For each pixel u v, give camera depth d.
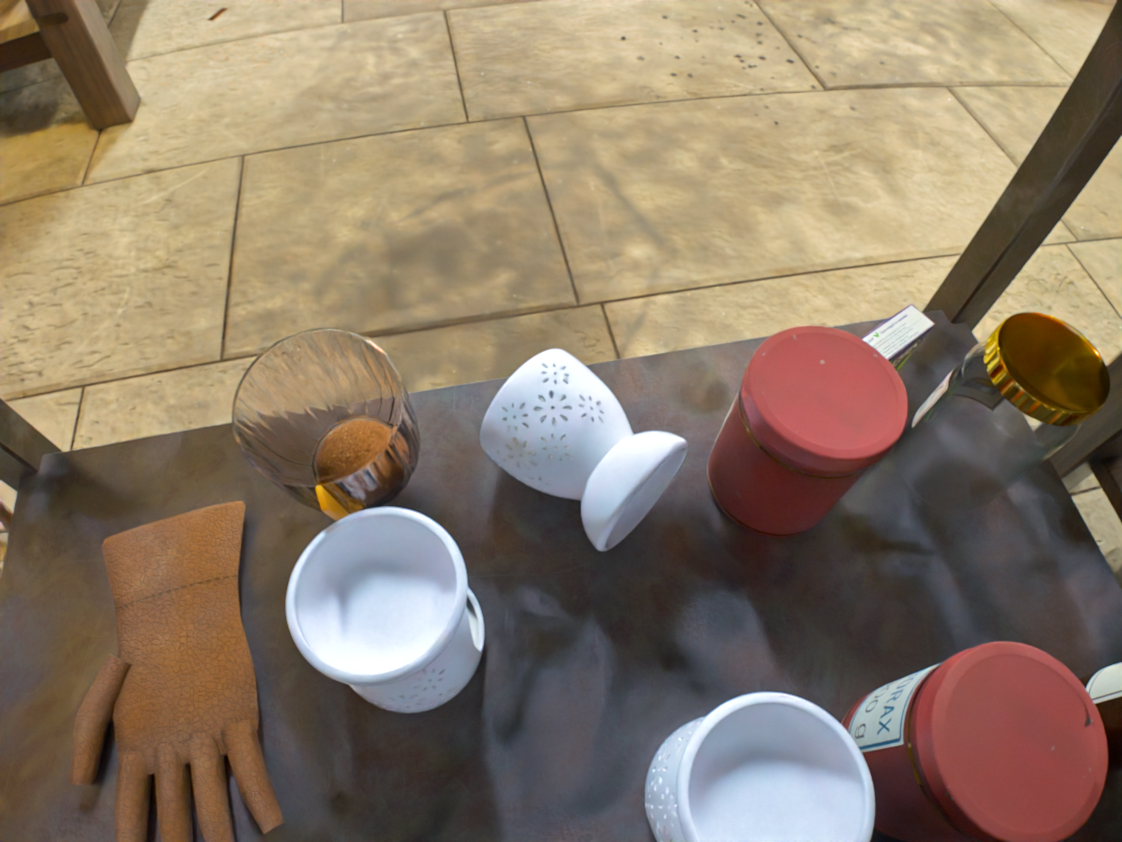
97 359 0.805
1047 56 1.253
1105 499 0.714
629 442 0.430
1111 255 0.931
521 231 0.925
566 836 0.386
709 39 1.209
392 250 0.904
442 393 0.553
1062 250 0.931
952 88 1.155
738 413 0.429
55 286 0.872
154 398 0.774
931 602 0.462
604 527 0.416
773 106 1.095
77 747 0.384
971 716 0.302
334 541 0.369
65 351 0.812
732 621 0.456
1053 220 0.490
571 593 0.465
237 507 0.481
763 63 1.169
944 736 0.297
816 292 0.871
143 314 0.843
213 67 1.161
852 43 1.223
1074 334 0.401
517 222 0.934
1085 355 0.392
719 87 1.121
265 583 0.466
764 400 0.396
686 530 0.491
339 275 0.879
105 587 0.461
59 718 0.412
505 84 1.116
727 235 0.925
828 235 0.929
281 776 0.400
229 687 0.410
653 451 0.415
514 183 0.978
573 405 0.434
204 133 1.050
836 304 0.861
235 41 1.211
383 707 0.403
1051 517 0.497
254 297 0.858
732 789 0.323
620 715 0.424
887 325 0.503
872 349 0.418
